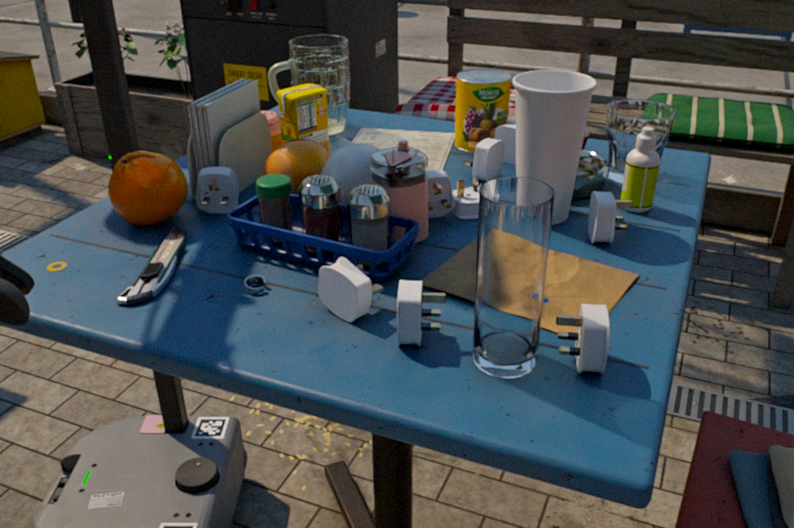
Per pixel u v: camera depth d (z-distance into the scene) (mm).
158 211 848
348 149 861
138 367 1869
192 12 2262
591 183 926
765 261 2316
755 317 2042
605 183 980
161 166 850
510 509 1458
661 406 591
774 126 1964
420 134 1149
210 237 854
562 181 846
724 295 2143
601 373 619
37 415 1712
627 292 741
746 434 975
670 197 939
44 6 3372
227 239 849
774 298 2074
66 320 705
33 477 1542
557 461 540
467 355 651
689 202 926
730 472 916
